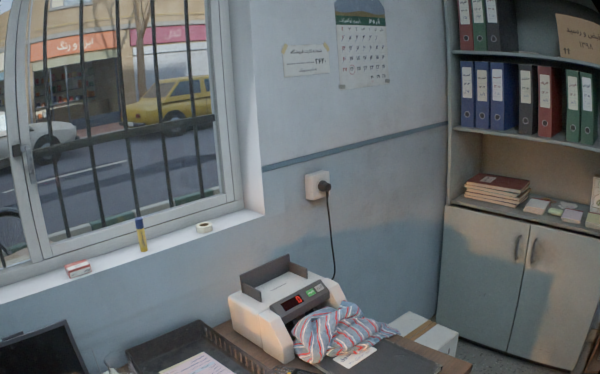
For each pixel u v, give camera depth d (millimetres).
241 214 1399
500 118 1863
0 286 911
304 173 1471
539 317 1808
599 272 1519
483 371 1975
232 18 1272
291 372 1053
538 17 1824
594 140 1571
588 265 1568
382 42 1642
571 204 1897
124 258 1103
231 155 1382
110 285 1053
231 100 1345
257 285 1286
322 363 1085
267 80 1296
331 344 1110
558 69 1735
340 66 1502
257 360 1040
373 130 1691
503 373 1921
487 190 2035
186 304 1229
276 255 1446
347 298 1764
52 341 853
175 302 1202
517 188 1938
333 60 1474
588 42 1396
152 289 1143
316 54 1414
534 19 1848
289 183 1431
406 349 1110
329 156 1541
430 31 1880
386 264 1922
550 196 2043
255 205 1407
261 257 1402
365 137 1664
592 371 1529
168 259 1166
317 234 1568
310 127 1453
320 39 1415
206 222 1291
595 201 1739
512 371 1918
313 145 1477
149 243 1198
